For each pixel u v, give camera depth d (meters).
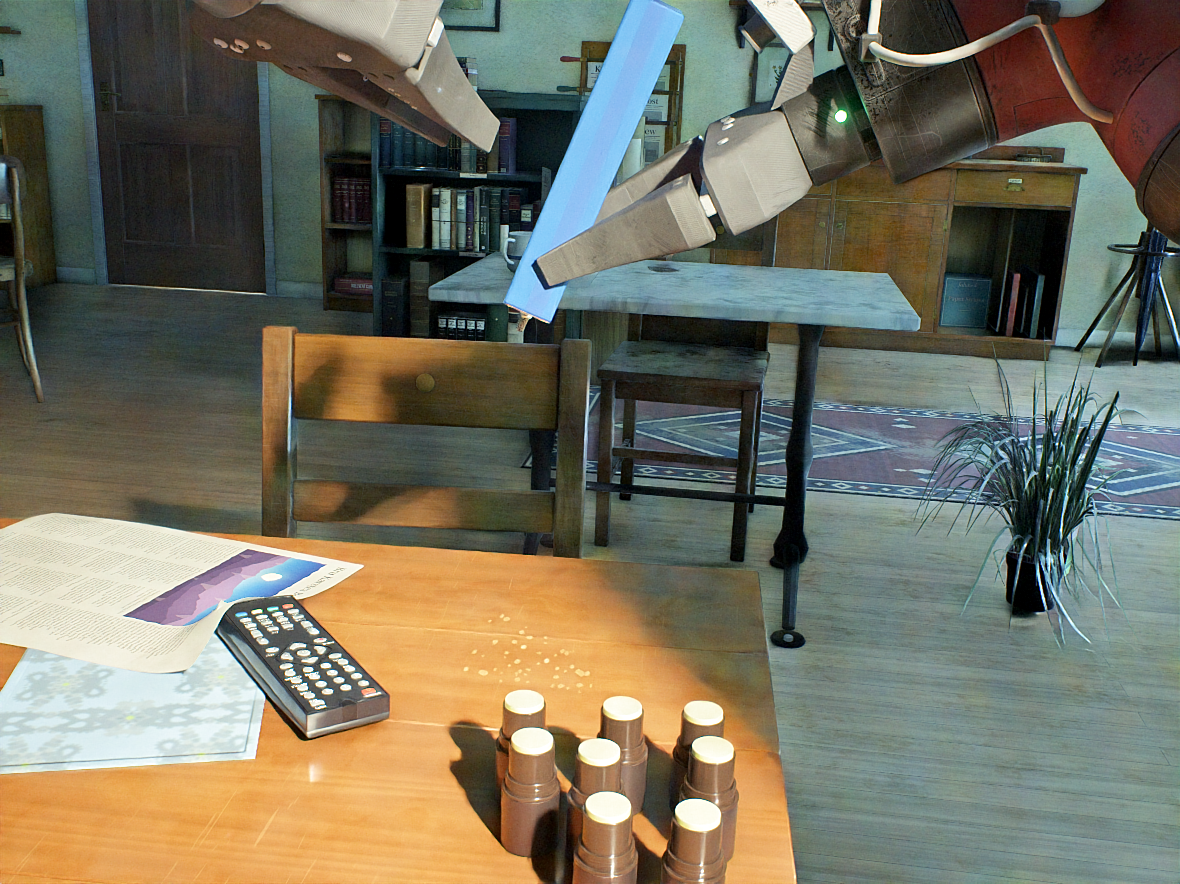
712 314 2.254
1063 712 2.242
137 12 6.085
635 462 3.671
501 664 0.749
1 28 6.108
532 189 4.744
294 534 1.404
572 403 1.348
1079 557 3.036
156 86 6.176
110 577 0.854
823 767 2.023
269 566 0.885
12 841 0.557
